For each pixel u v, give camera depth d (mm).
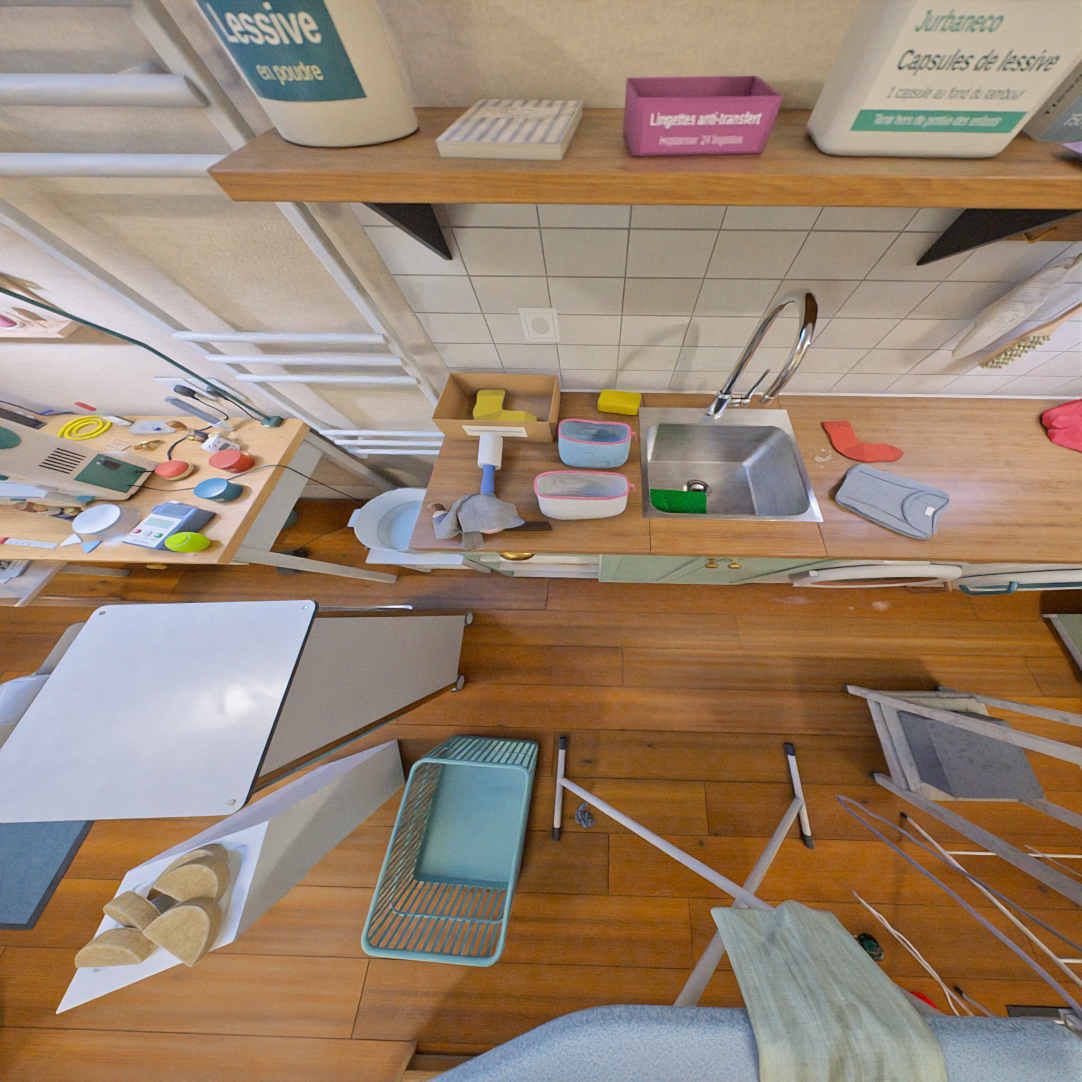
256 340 635
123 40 337
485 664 1328
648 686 1290
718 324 643
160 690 540
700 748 1194
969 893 1018
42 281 593
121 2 282
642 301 599
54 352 761
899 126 276
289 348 734
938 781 985
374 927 984
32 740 508
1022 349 645
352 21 256
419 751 1190
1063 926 985
